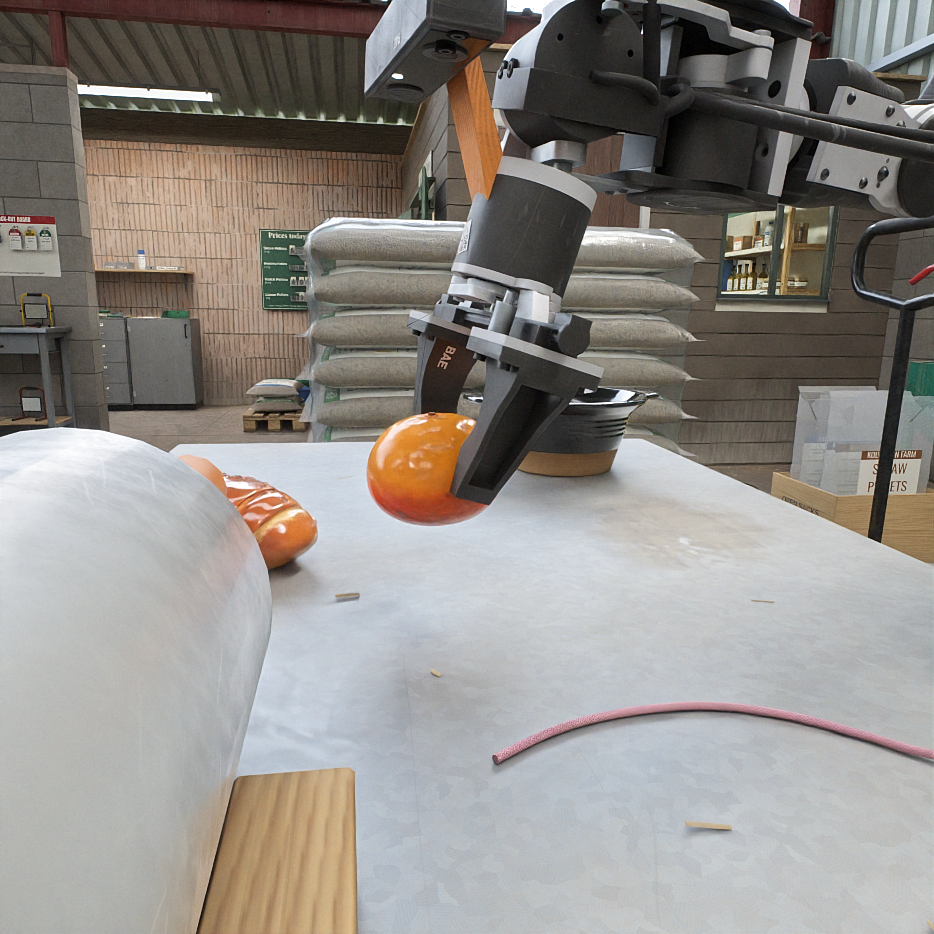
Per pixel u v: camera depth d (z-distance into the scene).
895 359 1.673
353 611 0.353
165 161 6.868
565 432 0.631
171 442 5.311
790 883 0.187
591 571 0.413
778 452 4.790
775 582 0.400
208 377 7.361
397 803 0.215
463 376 0.400
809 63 0.359
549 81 0.302
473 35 0.255
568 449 0.638
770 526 0.508
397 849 0.197
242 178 7.005
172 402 6.937
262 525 0.391
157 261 7.048
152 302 7.122
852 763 0.238
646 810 0.214
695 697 0.278
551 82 0.302
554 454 0.643
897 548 2.879
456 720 0.260
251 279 7.220
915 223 1.605
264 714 0.262
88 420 5.384
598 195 4.239
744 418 4.697
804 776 0.231
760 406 4.697
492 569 0.414
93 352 5.292
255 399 7.478
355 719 0.259
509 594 0.377
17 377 5.243
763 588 0.391
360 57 5.949
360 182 7.182
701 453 4.704
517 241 0.313
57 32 4.868
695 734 0.253
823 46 5.721
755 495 0.596
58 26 4.861
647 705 0.265
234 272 7.181
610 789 0.223
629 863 0.193
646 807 0.215
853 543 0.472
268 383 5.907
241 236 7.118
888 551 0.457
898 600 0.377
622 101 0.311
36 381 5.269
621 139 4.189
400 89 0.331
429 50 0.270
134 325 6.733
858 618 0.354
